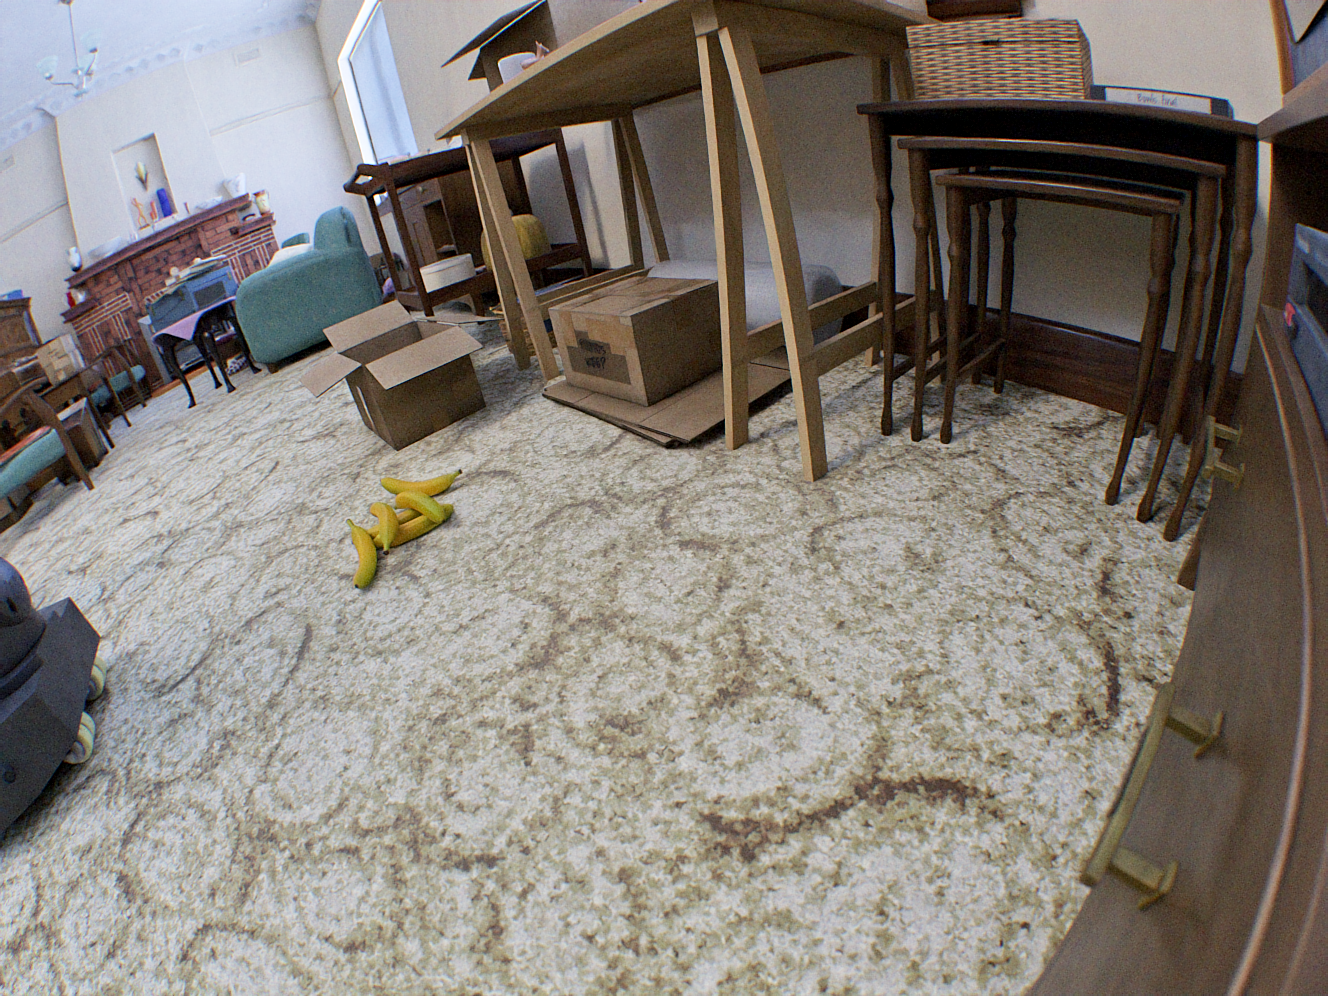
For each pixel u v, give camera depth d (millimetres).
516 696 606
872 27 687
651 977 328
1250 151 258
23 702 456
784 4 563
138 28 2261
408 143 3400
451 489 1071
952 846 357
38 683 493
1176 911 93
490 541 888
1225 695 160
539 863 430
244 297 2432
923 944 297
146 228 3476
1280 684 104
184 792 521
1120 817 146
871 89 931
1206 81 395
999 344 891
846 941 319
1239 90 351
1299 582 117
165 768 555
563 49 722
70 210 2936
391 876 428
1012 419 879
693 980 320
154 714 648
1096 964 122
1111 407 826
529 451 1143
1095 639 471
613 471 1001
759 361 1236
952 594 591
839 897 351
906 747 450
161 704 666
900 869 356
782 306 729
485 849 448
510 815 477
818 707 515
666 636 644
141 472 1846
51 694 513
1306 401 165
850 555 691
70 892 365
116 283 3393
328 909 397
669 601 693
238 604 869
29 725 460
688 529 812
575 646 658
